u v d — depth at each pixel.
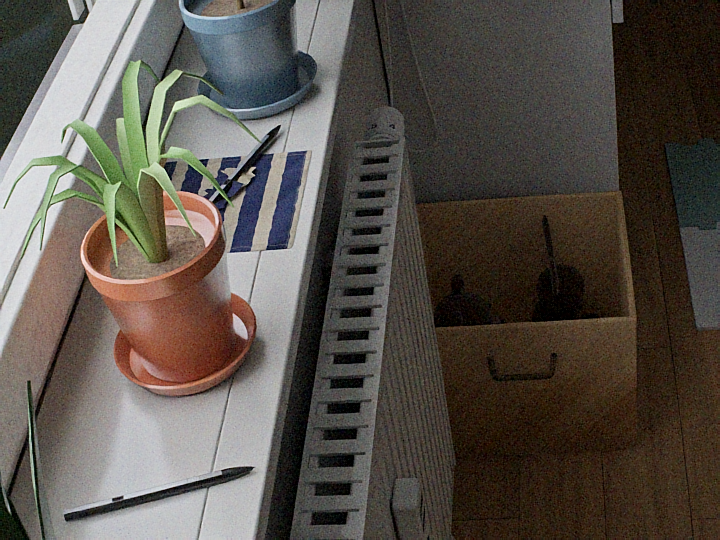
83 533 0.920
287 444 1.210
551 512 1.984
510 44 1.985
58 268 1.045
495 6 1.942
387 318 1.285
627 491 1.990
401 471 1.312
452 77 2.038
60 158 0.922
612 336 1.890
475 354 1.940
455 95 2.060
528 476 2.050
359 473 1.110
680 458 2.022
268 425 0.979
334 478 1.110
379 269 1.327
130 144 0.950
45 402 1.038
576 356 1.924
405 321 1.436
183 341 0.986
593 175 2.142
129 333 0.990
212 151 1.290
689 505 1.945
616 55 3.000
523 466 2.069
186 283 0.943
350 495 1.092
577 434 2.043
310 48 1.423
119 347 1.050
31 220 1.044
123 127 0.976
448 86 2.050
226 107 1.344
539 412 2.015
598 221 2.145
